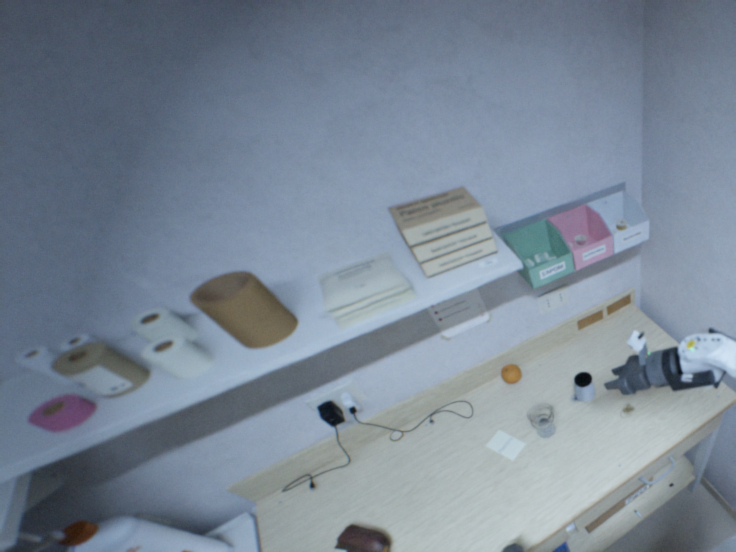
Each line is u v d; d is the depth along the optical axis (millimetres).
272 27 566
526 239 1048
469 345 1173
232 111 594
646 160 1108
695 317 1304
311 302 742
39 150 513
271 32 568
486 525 1002
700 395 1259
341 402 1021
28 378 628
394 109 710
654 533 1853
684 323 1379
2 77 466
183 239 650
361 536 933
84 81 501
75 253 588
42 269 579
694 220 1070
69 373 551
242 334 635
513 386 1289
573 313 1369
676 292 1322
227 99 583
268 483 1033
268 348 666
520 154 901
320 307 732
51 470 742
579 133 956
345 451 1023
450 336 1107
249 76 582
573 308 1352
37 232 555
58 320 622
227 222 670
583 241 1125
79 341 600
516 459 1120
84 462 766
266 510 1032
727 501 1867
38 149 512
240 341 649
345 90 655
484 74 760
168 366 598
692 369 785
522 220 1007
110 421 574
